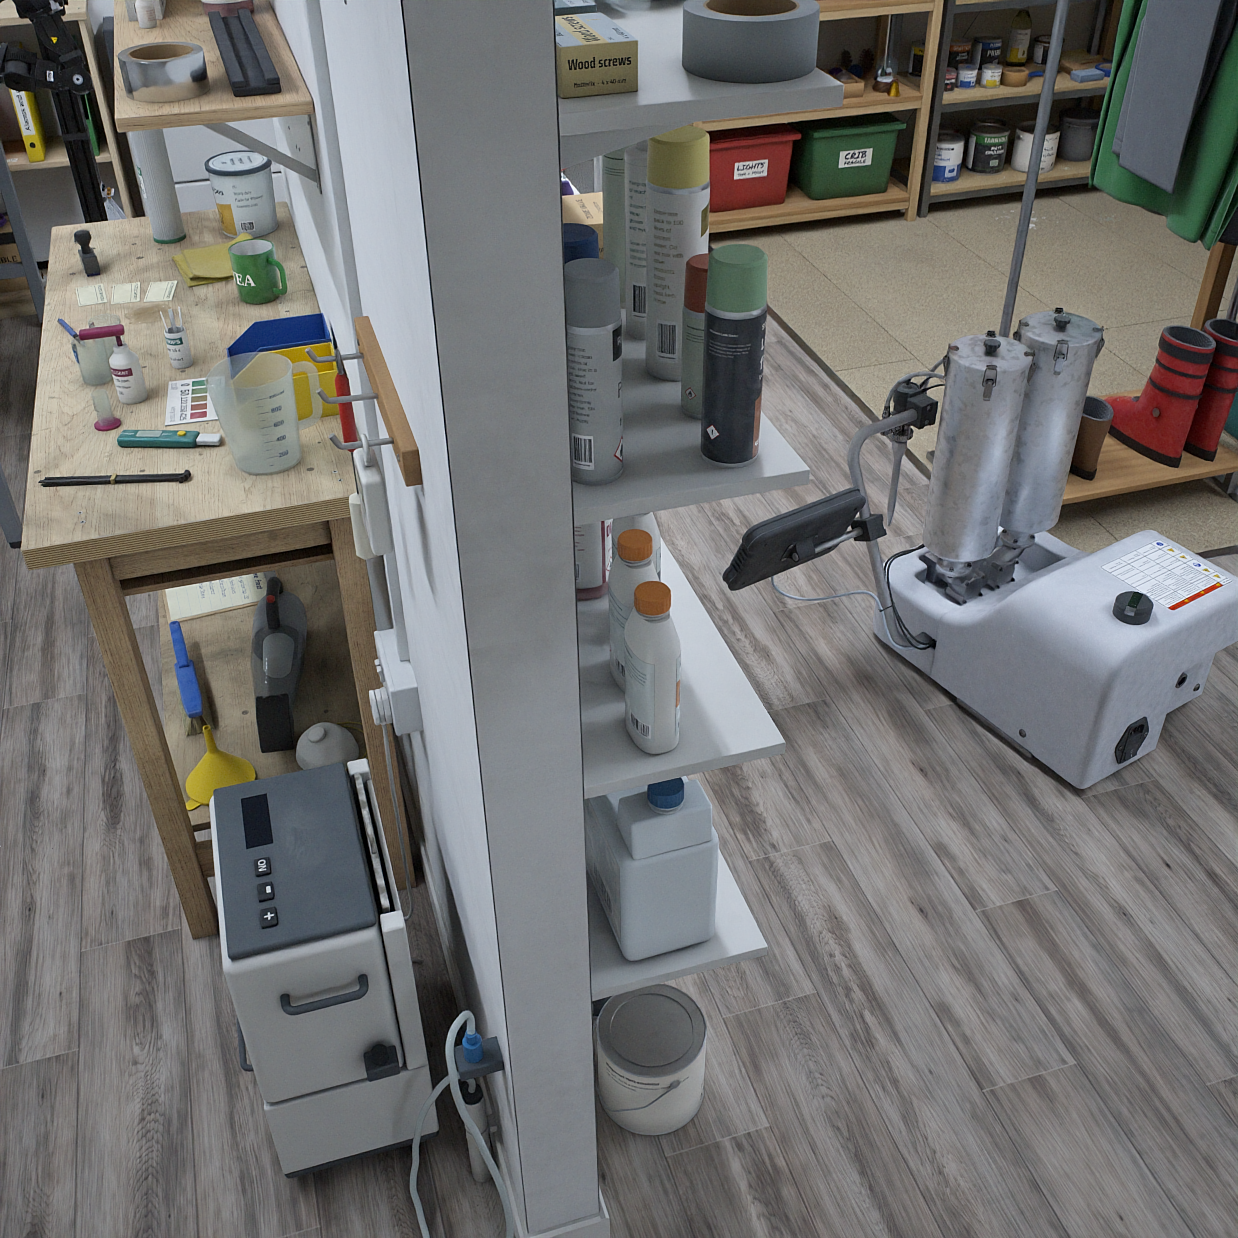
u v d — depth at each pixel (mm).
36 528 1804
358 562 1964
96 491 1880
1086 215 5080
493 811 1301
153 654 2959
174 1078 2093
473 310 988
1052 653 2485
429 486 1219
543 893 1394
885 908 2355
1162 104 2880
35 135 4120
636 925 1672
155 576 1977
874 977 2235
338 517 1880
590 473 1272
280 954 1649
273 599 2512
